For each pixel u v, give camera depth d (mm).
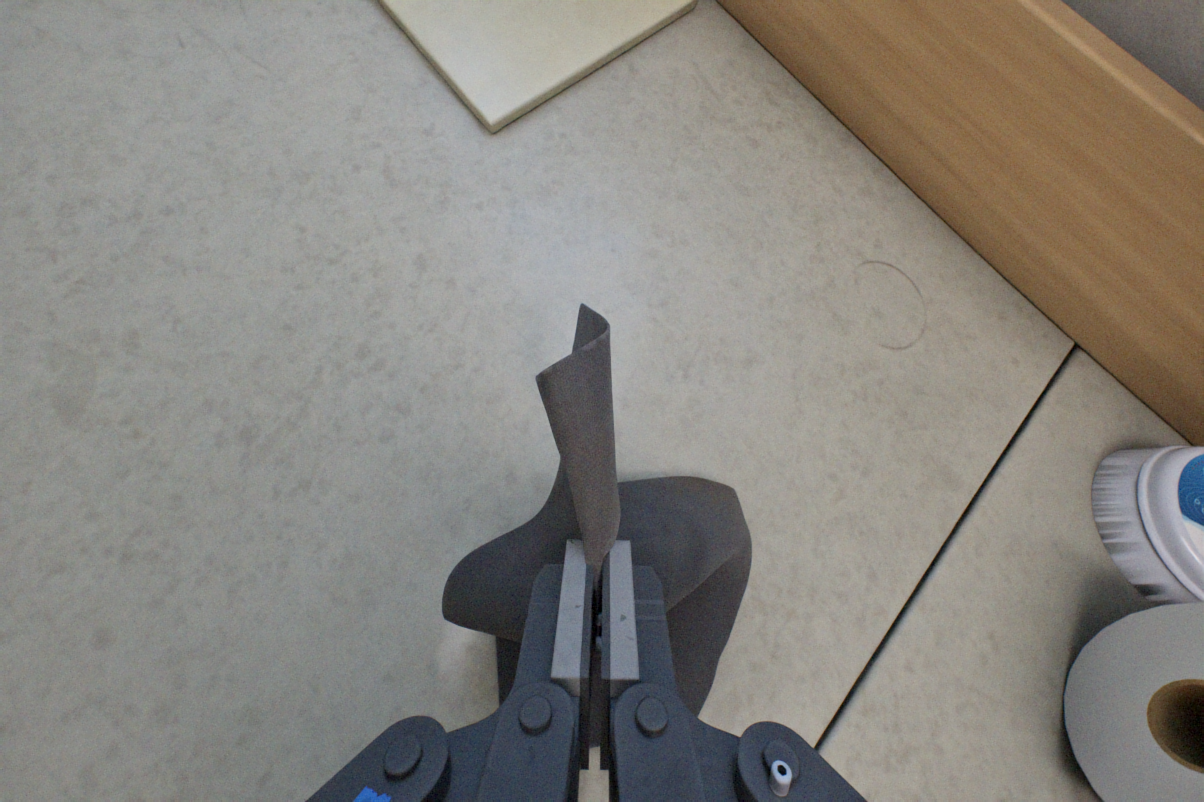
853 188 298
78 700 171
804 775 62
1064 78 227
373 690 183
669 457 228
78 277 215
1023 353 277
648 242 264
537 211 260
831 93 308
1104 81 219
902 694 210
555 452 222
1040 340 282
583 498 99
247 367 214
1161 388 266
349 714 180
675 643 199
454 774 66
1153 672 196
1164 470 235
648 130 289
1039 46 227
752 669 205
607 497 101
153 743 170
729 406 241
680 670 197
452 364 227
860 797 60
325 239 238
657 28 312
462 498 210
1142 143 221
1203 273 230
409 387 221
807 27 297
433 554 201
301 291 228
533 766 62
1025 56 232
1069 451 261
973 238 292
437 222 250
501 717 68
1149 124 216
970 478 248
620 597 91
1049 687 220
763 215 281
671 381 241
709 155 290
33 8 253
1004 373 271
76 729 169
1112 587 240
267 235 234
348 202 246
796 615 214
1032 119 243
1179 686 188
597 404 101
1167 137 215
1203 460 236
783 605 215
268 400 211
